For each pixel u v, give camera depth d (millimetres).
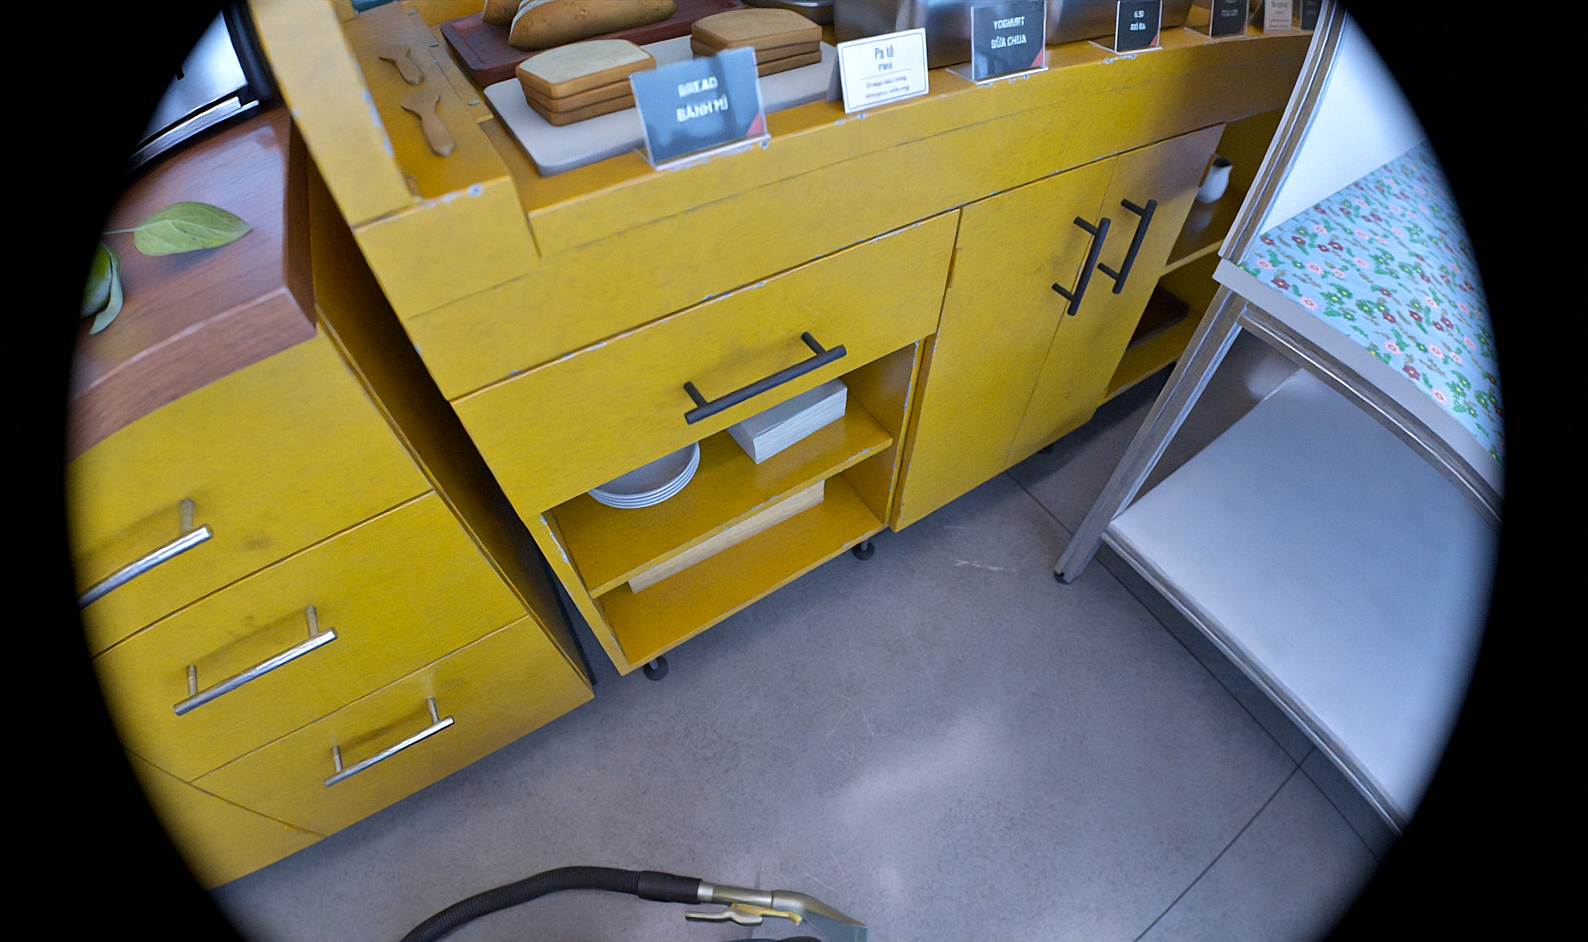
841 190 514
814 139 466
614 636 899
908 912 848
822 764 985
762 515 1032
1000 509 1285
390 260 360
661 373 543
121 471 360
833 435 912
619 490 819
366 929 822
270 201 414
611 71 467
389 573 564
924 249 618
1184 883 844
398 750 687
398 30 625
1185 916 815
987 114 539
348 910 837
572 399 510
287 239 380
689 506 838
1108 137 652
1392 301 601
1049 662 1078
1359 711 769
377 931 821
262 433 410
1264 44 686
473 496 717
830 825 927
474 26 700
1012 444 1089
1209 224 1117
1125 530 976
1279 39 695
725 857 902
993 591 1169
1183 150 750
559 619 980
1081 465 1352
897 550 1230
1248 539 957
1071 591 1163
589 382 508
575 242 421
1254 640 849
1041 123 583
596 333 480
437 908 849
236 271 355
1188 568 929
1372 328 570
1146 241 857
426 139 412
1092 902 840
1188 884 842
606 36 599
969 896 857
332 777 661
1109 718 1012
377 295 659
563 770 983
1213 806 910
